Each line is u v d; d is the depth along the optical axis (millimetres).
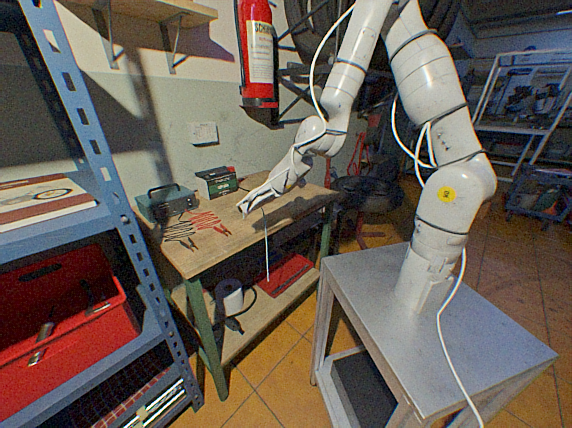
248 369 1023
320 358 867
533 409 911
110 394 828
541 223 2331
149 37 729
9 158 598
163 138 859
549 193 2142
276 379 989
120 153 775
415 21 413
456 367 393
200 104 920
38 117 612
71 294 746
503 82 4348
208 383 970
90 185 587
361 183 1992
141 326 654
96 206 476
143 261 526
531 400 939
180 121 884
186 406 896
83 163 706
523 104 4333
